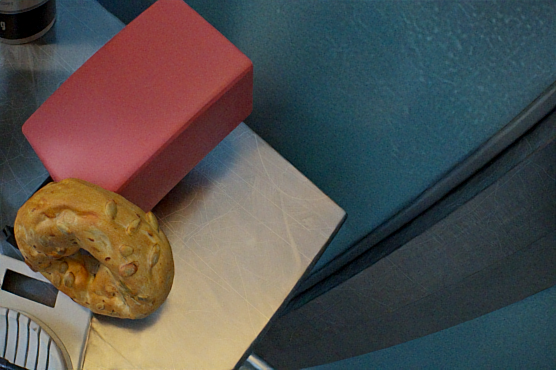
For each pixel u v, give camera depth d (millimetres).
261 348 728
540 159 227
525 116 250
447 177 325
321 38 1900
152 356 241
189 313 265
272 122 1322
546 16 2397
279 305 292
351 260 468
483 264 308
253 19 1786
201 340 259
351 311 468
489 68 2555
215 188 318
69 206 167
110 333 238
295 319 565
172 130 212
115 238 171
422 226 337
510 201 259
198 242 292
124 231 174
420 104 1949
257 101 1404
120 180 205
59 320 216
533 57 2360
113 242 171
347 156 1579
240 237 306
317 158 1517
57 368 184
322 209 346
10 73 293
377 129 1724
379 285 406
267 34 1766
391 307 418
